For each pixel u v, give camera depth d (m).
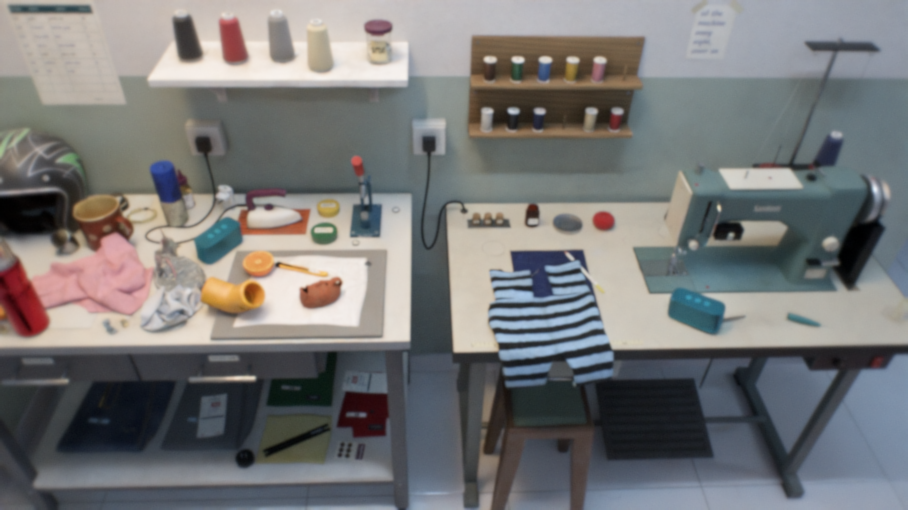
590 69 1.737
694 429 2.194
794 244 1.734
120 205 1.840
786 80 1.791
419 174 1.935
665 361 2.504
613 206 1.993
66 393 2.135
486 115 1.759
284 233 1.794
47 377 1.599
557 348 1.561
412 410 2.349
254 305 1.503
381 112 1.802
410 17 1.640
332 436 2.042
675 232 1.667
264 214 1.789
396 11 1.629
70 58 1.668
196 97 1.751
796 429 2.326
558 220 1.934
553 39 1.681
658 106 1.826
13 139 1.625
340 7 1.617
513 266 1.779
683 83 1.784
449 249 1.829
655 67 1.752
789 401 2.416
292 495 2.099
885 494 2.147
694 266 1.793
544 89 1.768
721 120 1.862
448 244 1.846
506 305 1.647
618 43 1.695
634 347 1.580
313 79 1.519
